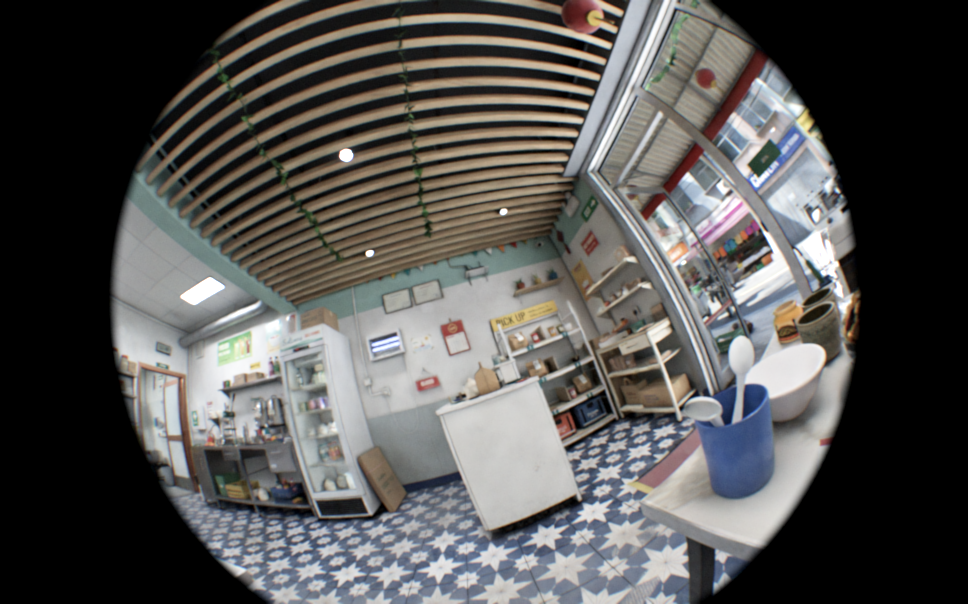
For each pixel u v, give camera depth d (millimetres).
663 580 238
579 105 1417
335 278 2546
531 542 780
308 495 1295
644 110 1584
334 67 856
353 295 2755
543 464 1098
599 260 2474
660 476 845
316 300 2688
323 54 730
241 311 2225
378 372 2437
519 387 1263
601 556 509
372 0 424
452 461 2127
